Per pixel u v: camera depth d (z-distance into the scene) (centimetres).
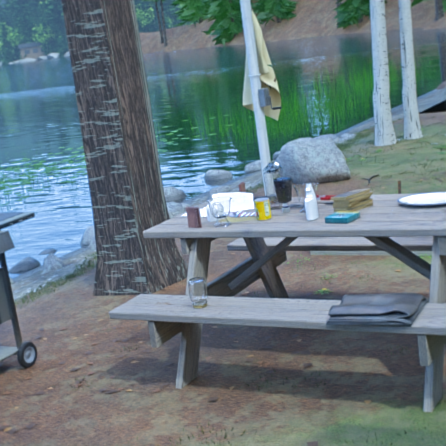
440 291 398.2
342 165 929.6
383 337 479.8
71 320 588.7
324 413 399.1
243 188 511.1
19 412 449.2
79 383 476.5
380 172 950.2
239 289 510.0
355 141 1212.3
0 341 566.2
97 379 478.5
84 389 467.1
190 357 457.3
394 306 375.6
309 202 439.8
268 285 533.8
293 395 422.8
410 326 369.3
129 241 625.0
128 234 624.2
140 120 620.8
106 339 541.0
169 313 430.9
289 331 509.5
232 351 491.1
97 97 608.3
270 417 402.9
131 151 615.6
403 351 456.7
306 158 934.5
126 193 617.9
